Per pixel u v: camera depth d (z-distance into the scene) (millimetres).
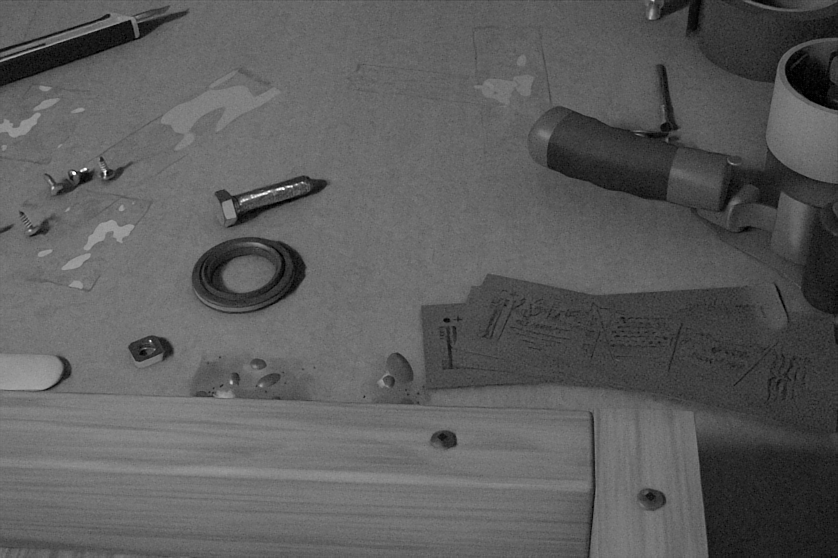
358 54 833
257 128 775
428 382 606
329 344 632
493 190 719
